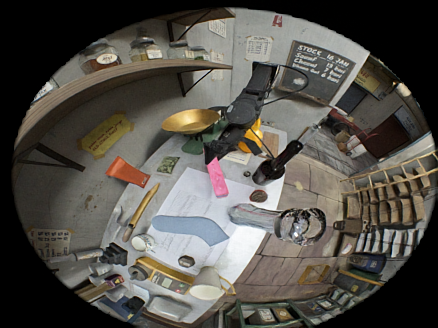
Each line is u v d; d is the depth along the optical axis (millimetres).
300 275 529
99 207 221
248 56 312
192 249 244
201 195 346
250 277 613
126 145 287
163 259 209
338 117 1565
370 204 743
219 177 274
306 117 758
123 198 320
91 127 126
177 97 359
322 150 1671
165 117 392
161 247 236
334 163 1498
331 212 1002
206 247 251
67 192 97
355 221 637
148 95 229
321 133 2087
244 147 392
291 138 1152
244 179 380
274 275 600
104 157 215
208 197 343
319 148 1696
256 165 412
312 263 613
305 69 266
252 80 166
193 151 408
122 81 73
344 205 1033
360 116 1305
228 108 164
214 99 655
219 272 197
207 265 212
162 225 276
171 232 266
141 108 248
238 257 232
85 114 86
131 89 154
